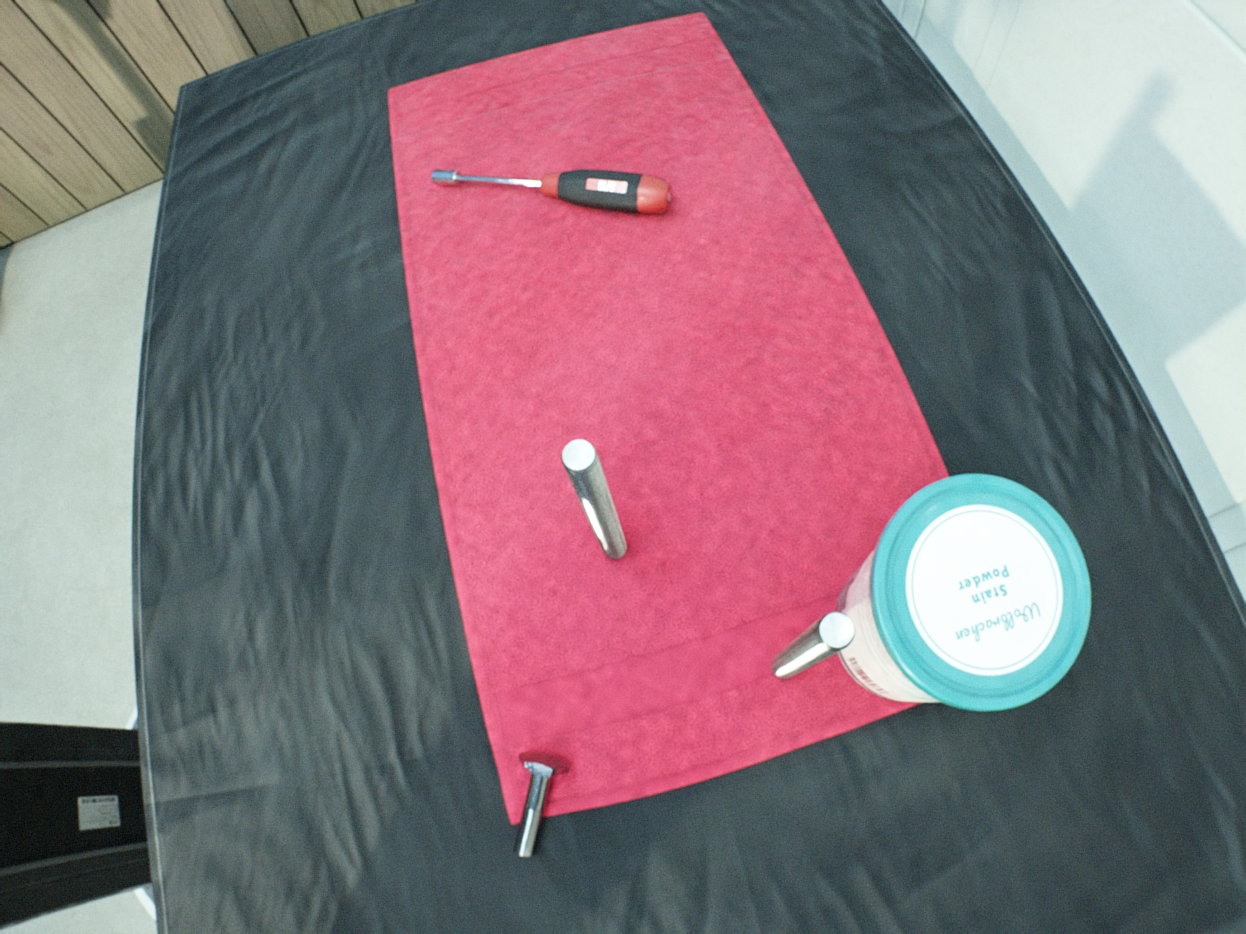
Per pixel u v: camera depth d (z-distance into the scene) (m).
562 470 0.470
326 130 0.631
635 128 0.584
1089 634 0.399
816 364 0.483
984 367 0.476
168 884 0.386
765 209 0.538
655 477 0.462
